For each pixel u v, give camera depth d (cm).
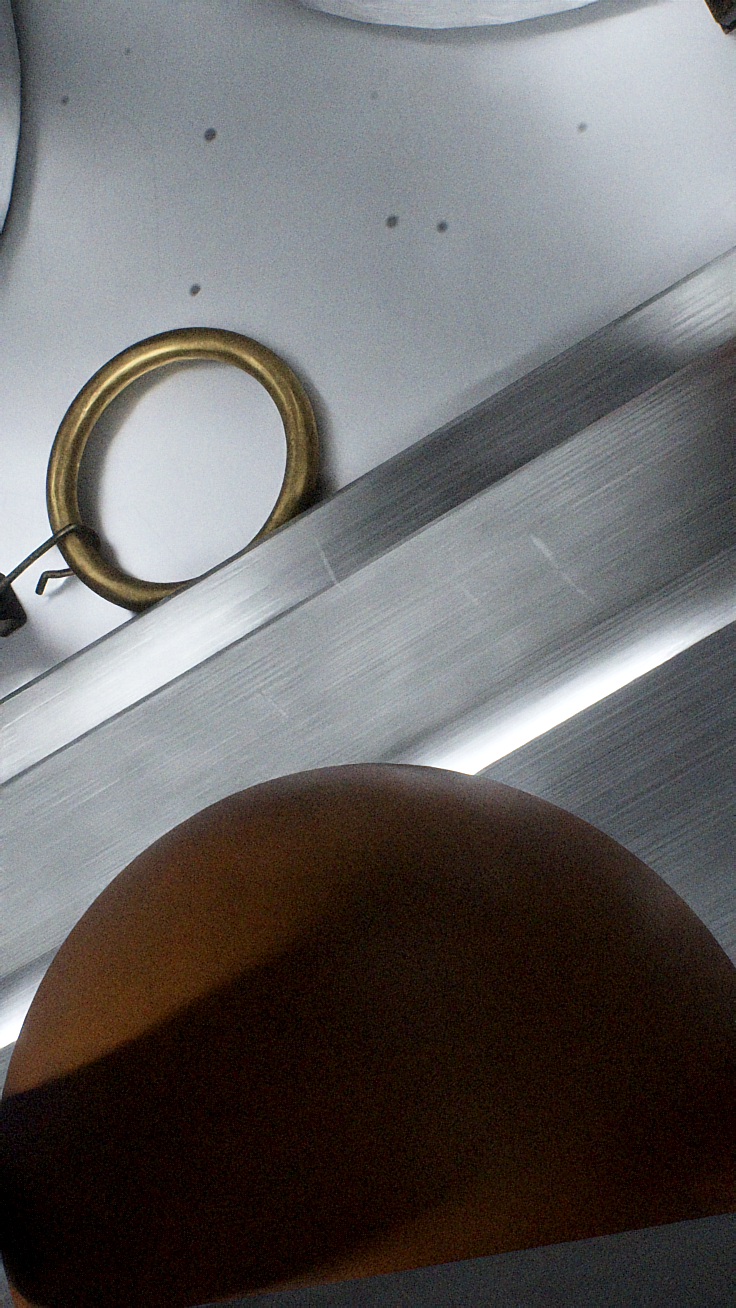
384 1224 17.9
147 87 38.7
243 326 37.4
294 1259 17.9
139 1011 18.8
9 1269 19.8
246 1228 18.0
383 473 32.8
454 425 32.6
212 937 18.8
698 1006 19.2
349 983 18.3
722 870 33.4
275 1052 18.2
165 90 38.6
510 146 36.5
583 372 32.2
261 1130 18.1
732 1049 19.3
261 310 37.4
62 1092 19.1
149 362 37.4
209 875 19.2
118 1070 18.7
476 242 36.4
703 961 19.6
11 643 37.7
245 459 37.0
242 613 33.1
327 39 37.9
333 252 37.2
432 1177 17.9
